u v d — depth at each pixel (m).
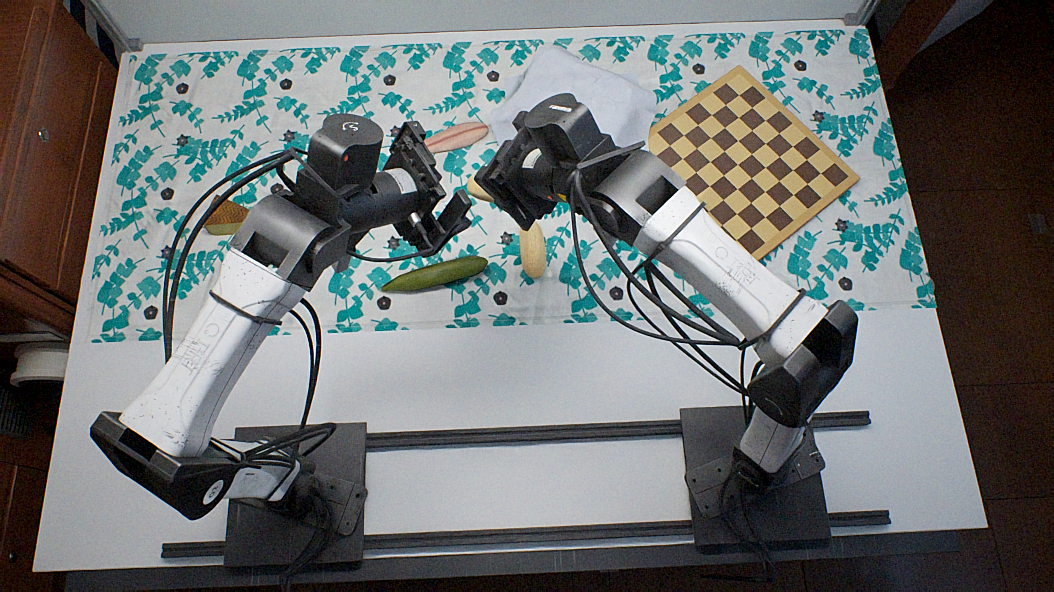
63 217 1.273
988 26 2.282
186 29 1.349
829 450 1.120
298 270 0.668
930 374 1.161
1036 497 1.820
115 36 1.334
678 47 1.375
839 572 1.735
